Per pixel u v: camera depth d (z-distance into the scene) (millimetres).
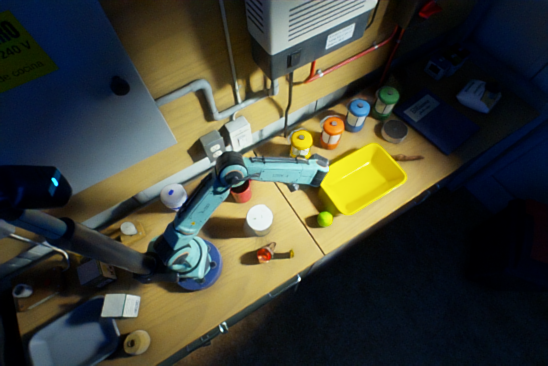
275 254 1041
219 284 1004
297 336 1691
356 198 1117
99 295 973
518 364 1584
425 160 1182
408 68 1406
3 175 391
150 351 924
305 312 1745
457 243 1885
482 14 1360
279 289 1393
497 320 1681
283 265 1023
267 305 1771
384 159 1142
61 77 484
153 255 866
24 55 431
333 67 1044
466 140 1214
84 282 919
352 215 1093
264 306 1770
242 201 1114
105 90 544
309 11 634
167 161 987
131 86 566
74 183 686
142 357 917
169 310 975
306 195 1137
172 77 734
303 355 1648
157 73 702
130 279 1025
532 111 1264
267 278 1006
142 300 992
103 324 962
